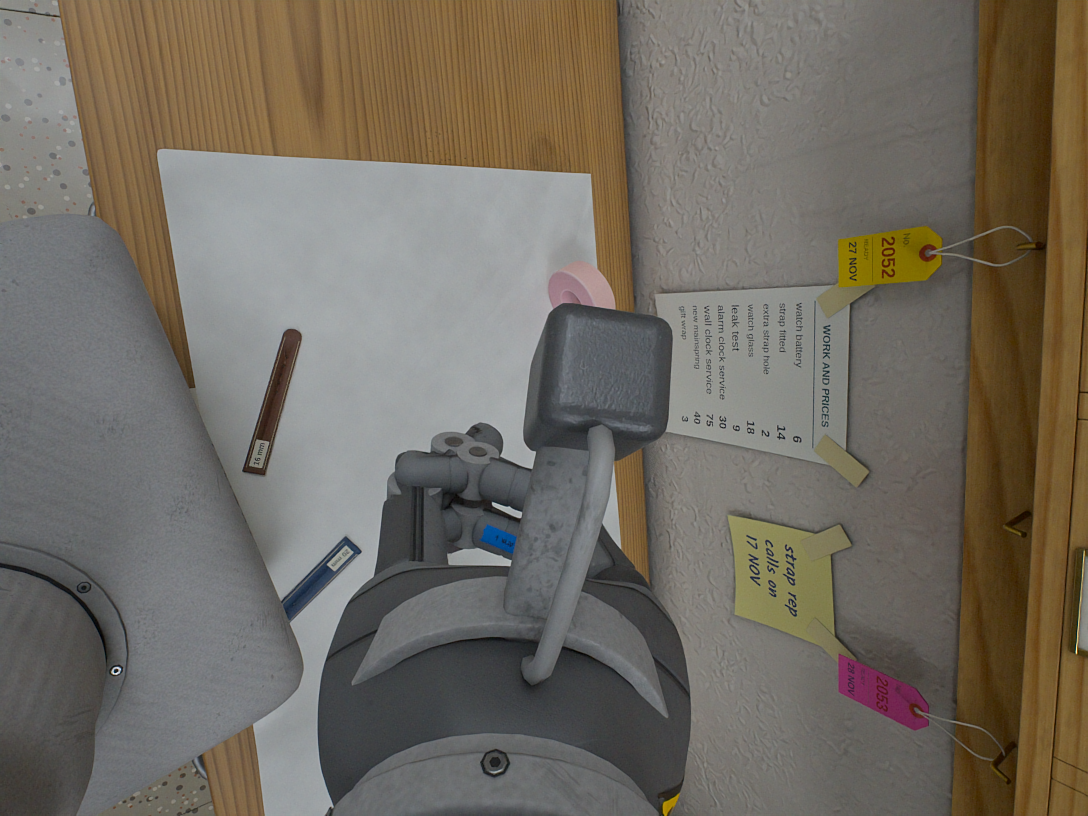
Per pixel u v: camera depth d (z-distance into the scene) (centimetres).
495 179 54.8
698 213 57.3
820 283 47.9
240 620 31.1
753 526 57.0
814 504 51.5
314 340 47.5
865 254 40.9
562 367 7.7
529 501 9.6
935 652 44.7
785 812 59.6
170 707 29.2
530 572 10.1
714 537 62.1
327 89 46.4
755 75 49.9
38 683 20.2
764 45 48.7
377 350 50.3
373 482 51.2
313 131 46.1
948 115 38.6
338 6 46.2
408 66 49.6
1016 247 32.3
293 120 45.3
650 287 64.4
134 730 28.3
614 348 7.9
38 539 25.7
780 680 57.6
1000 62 34.2
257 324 45.1
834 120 44.9
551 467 9.2
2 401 24.7
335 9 46.2
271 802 48.9
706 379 59.4
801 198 48.1
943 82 38.5
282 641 33.3
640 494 68.4
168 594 28.7
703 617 65.4
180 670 29.3
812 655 54.1
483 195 54.3
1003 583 38.3
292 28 44.7
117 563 27.4
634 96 62.0
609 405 7.7
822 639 52.6
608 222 62.4
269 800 48.8
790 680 56.6
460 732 9.2
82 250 26.4
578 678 10.2
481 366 55.8
